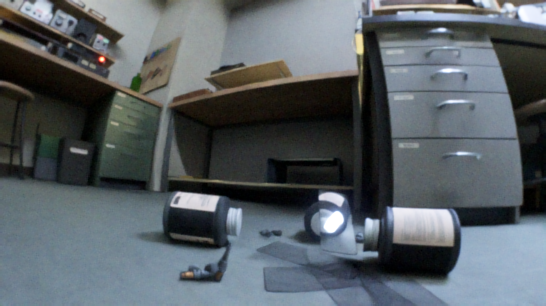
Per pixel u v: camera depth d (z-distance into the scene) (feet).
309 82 3.764
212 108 5.397
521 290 0.316
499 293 0.357
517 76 1.987
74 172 3.345
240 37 7.542
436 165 1.672
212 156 7.059
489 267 0.554
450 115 1.656
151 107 5.074
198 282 0.605
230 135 6.869
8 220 0.584
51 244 0.561
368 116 4.848
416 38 1.883
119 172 4.226
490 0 3.052
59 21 3.026
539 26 1.011
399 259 0.673
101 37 4.332
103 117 4.105
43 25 2.700
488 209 1.478
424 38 1.831
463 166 1.543
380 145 2.001
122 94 4.203
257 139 6.399
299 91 4.179
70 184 3.261
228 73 5.996
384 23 2.007
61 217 0.965
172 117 5.399
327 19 6.039
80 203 1.581
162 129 5.324
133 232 1.055
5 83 1.795
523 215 1.588
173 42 5.863
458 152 1.583
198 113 5.817
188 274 0.601
